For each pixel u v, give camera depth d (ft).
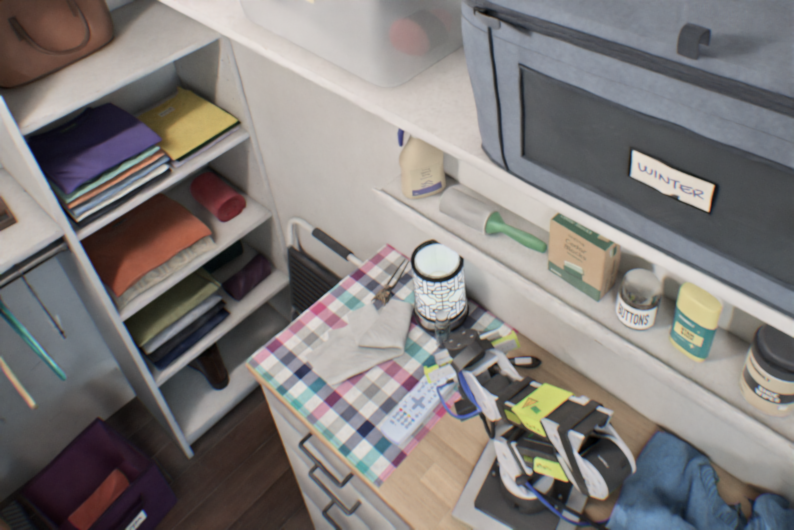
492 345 3.925
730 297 2.066
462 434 4.410
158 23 5.965
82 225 5.520
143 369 6.549
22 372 6.923
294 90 5.551
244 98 6.248
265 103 6.048
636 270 3.567
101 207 5.597
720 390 3.303
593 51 1.872
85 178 5.407
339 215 6.144
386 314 5.123
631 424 4.395
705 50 1.713
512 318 4.978
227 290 7.494
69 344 7.221
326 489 4.820
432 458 4.300
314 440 4.796
